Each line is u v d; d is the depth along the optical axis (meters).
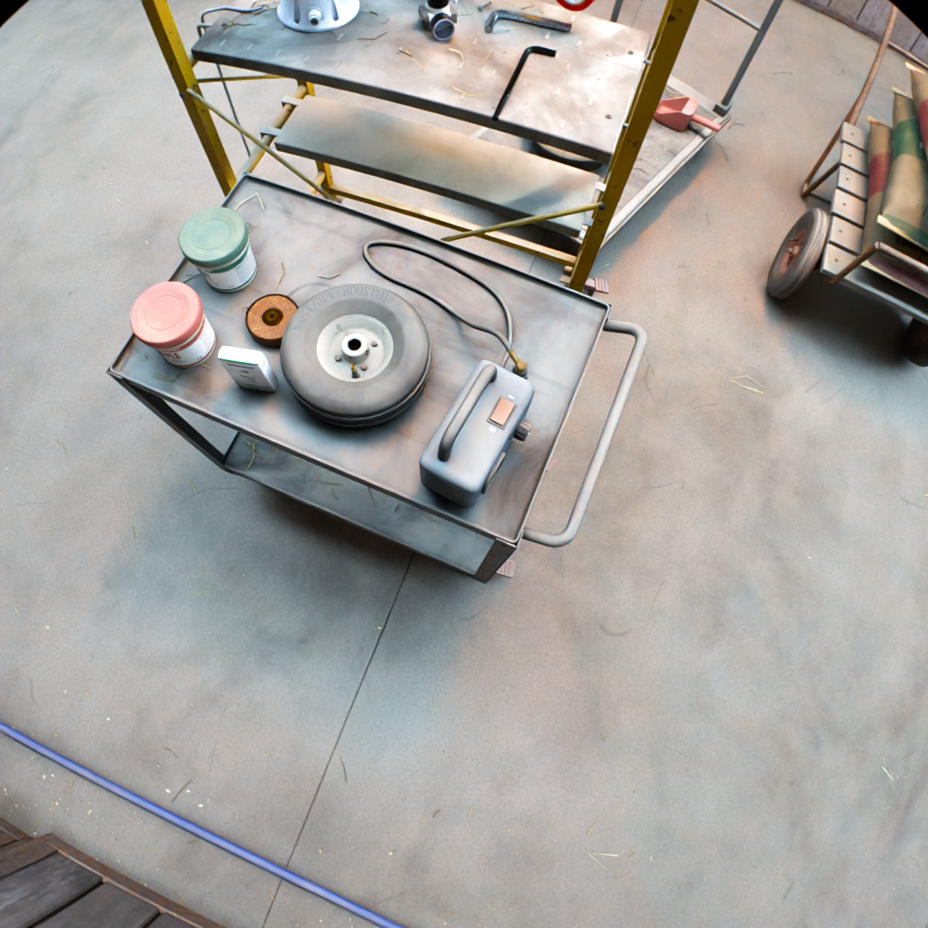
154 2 0.806
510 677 1.563
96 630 1.547
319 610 1.592
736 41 2.374
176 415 1.230
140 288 1.861
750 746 1.531
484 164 1.316
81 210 1.951
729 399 1.830
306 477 1.516
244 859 1.401
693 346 1.880
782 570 1.678
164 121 2.085
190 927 1.256
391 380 0.899
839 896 1.413
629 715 1.546
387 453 0.953
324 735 1.501
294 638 1.568
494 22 0.955
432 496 0.935
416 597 1.613
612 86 0.933
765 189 2.102
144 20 2.281
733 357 1.876
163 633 1.555
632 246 1.985
